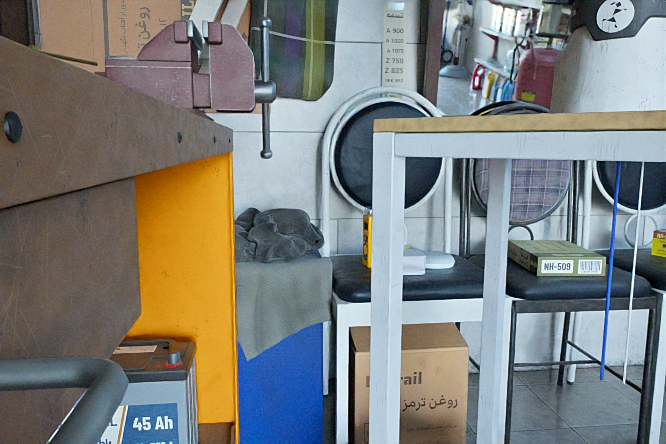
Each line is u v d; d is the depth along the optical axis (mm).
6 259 160
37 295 181
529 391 1822
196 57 881
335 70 1747
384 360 666
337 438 1335
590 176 1751
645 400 1433
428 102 1671
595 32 596
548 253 1458
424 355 1428
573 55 631
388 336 658
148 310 1043
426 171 1670
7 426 160
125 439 880
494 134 547
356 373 1407
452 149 578
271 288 1325
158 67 820
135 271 315
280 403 1406
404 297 1302
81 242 225
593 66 601
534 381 1898
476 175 1694
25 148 143
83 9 1623
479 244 1893
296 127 1759
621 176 1741
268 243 1356
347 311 1290
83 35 1634
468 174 1707
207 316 1058
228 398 1088
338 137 1634
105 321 256
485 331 953
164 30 808
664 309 1391
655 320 1400
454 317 1333
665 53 574
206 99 850
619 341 2016
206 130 569
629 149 472
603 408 1706
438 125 584
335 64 1745
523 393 1807
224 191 1027
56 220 199
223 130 789
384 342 663
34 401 178
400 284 666
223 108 837
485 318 950
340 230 1826
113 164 224
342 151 1625
